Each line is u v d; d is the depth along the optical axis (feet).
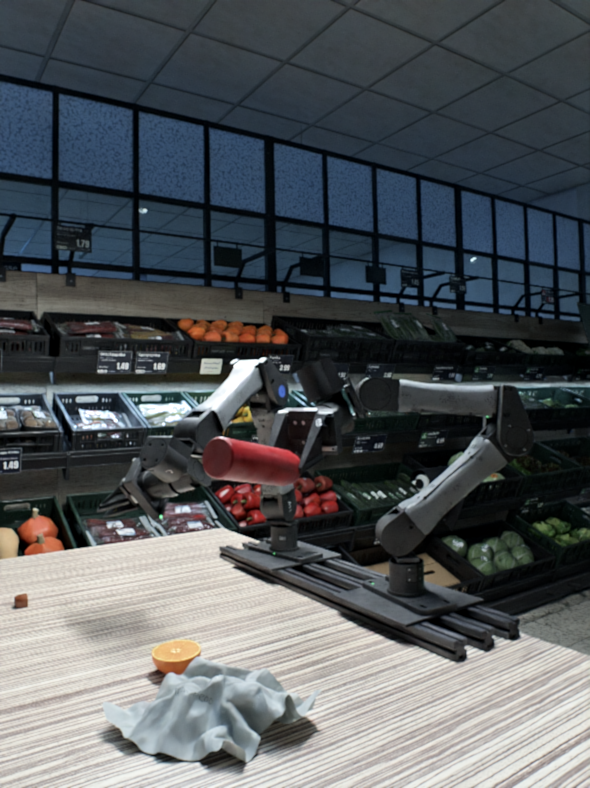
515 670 2.749
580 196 18.978
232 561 4.732
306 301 12.139
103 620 3.528
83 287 9.750
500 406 3.387
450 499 3.417
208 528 8.189
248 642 3.178
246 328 10.450
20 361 8.002
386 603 3.392
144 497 3.579
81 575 4.471
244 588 4.111
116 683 2.715
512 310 15.837
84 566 4.721
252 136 11.610
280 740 2.230
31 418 7.476
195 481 3.549
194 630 3.360
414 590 3.397
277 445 3.139
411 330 12.081
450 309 14.411
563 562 11.190
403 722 2.335
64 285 9.586
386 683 2.672
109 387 9.323
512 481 11.329
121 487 3.563
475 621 3.123
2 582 4.296
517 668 2.769
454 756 2.090
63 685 2.693
